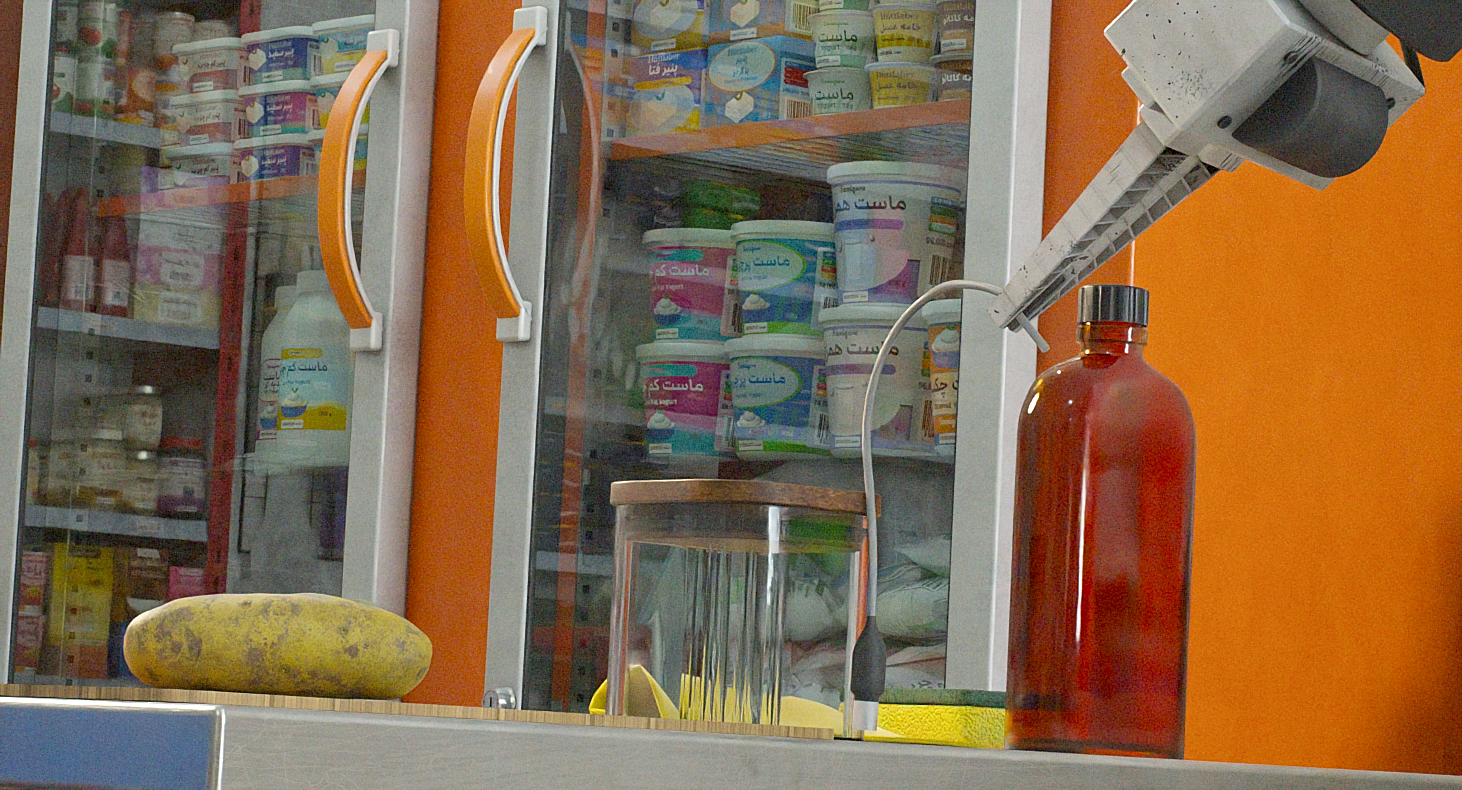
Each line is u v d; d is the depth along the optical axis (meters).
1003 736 2.012
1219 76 1.622
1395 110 1.702
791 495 1.738
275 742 1.314
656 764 1.421
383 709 1.399
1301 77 1.636
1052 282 1.716
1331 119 1.642
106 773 1.338
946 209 3.686
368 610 1.413
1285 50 1.621
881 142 3.766
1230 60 1.620
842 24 3.721
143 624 1.406
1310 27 1.629
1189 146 1.678
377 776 1.340
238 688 1.408
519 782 1.380
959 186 3.702
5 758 1.381
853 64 3.724
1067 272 1.722
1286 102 1.638
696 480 1.738
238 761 1.304
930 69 3.665
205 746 1.301
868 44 3.728
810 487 1.745
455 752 1.362
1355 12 1.643
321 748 1.326
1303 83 1.635
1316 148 1.651
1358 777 1.675
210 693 1.352
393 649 1.406
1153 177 1.695
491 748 1.373
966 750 1.525
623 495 1.771
